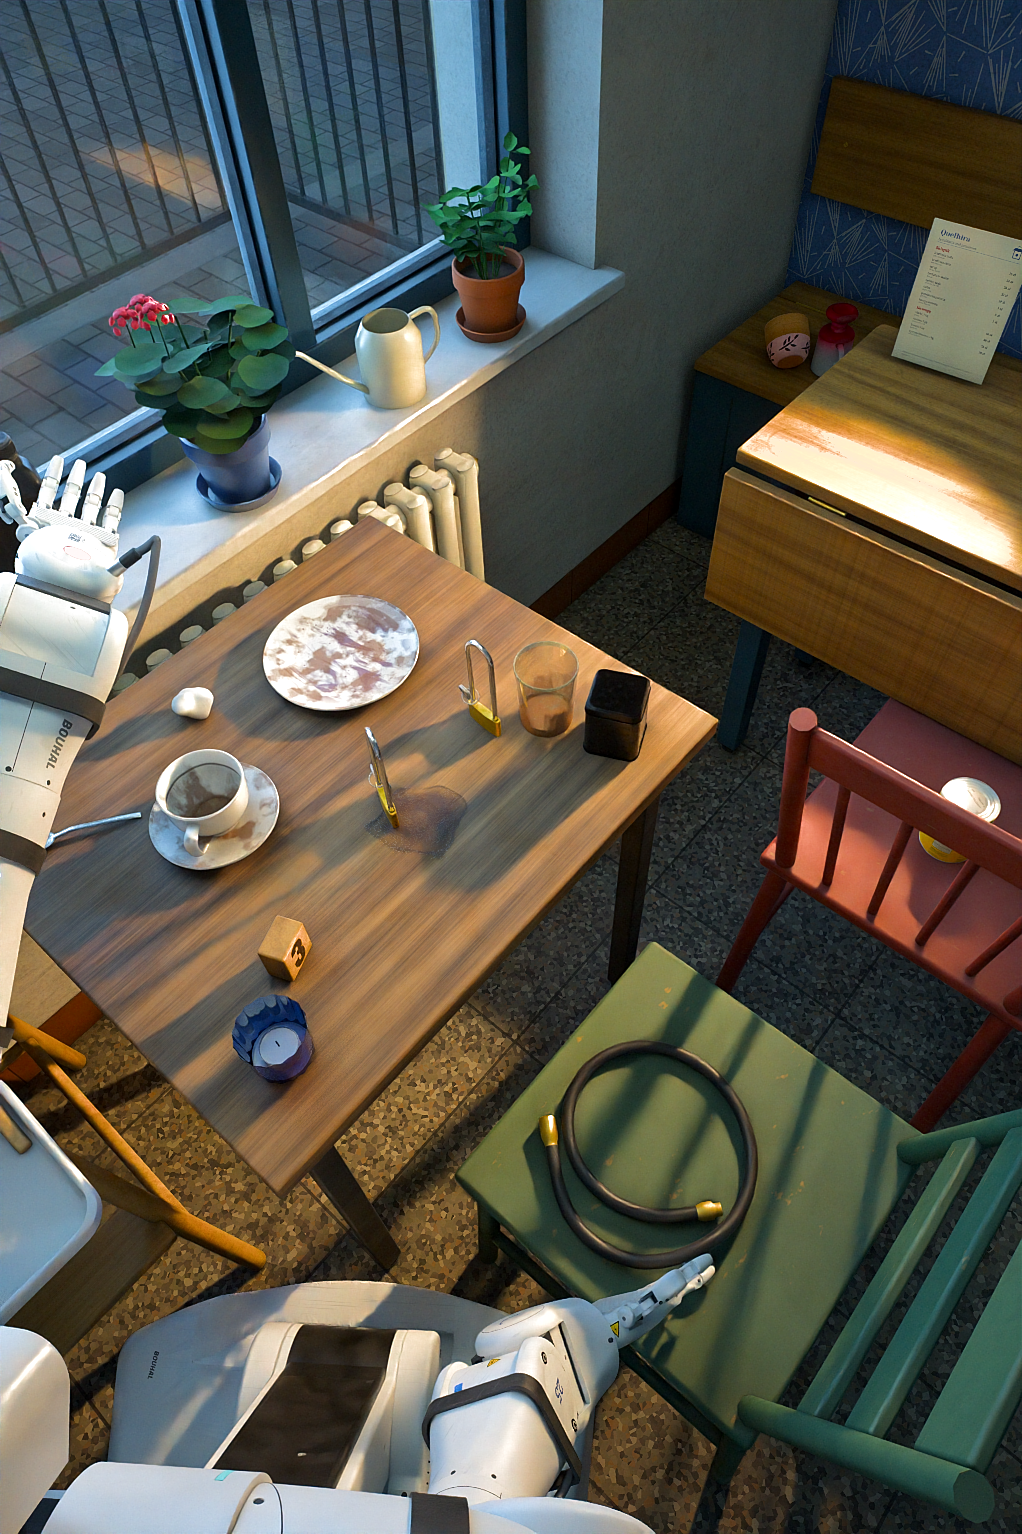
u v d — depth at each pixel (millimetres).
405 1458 999
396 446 1593
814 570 1495
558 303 1689
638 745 1131
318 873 1071
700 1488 1341
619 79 1548
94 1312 1212
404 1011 974
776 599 1587
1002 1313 751
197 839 1092
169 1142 1641
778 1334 1053
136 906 1055
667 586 2378
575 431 1980
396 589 1329
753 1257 1098
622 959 1652
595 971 1794
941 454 1457
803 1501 1329
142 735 1194
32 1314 1214
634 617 2320
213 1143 1637
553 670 1233
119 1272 1238
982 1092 1641
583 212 1690
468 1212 1560
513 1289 1493
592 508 2198
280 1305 1204
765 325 2206
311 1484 800
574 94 1561
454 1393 776
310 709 1209
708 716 1180
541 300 1697
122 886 1070
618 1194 1142
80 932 1038
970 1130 1025
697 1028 1256
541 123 1634
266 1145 902
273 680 1215
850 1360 903
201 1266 1527
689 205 1875
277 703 1217
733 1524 1317
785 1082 1211
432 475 1591
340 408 1530
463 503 1643
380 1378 1018
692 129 1759
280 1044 938
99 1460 1385
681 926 1841
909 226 2077
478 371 1578
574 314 1691
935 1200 984
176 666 1260
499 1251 1525
